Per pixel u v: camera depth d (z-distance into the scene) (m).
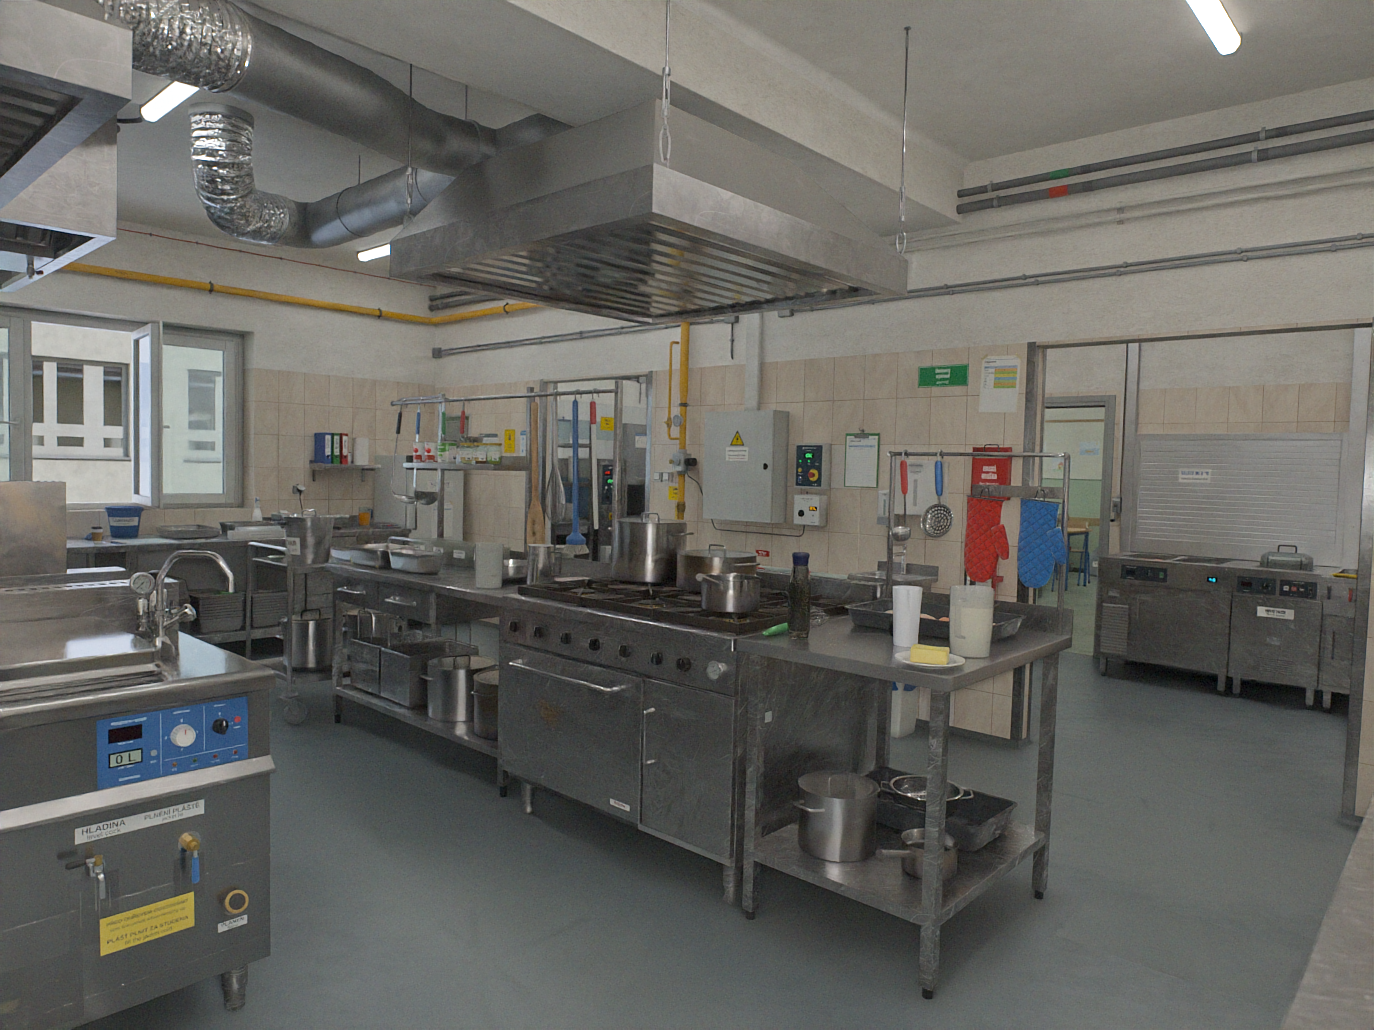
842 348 5.374
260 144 4.786
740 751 2.855
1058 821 3.706
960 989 2.472
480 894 2.958
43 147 1.983
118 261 6.392
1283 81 3.707
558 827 3.527
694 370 6.171
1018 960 2.628
